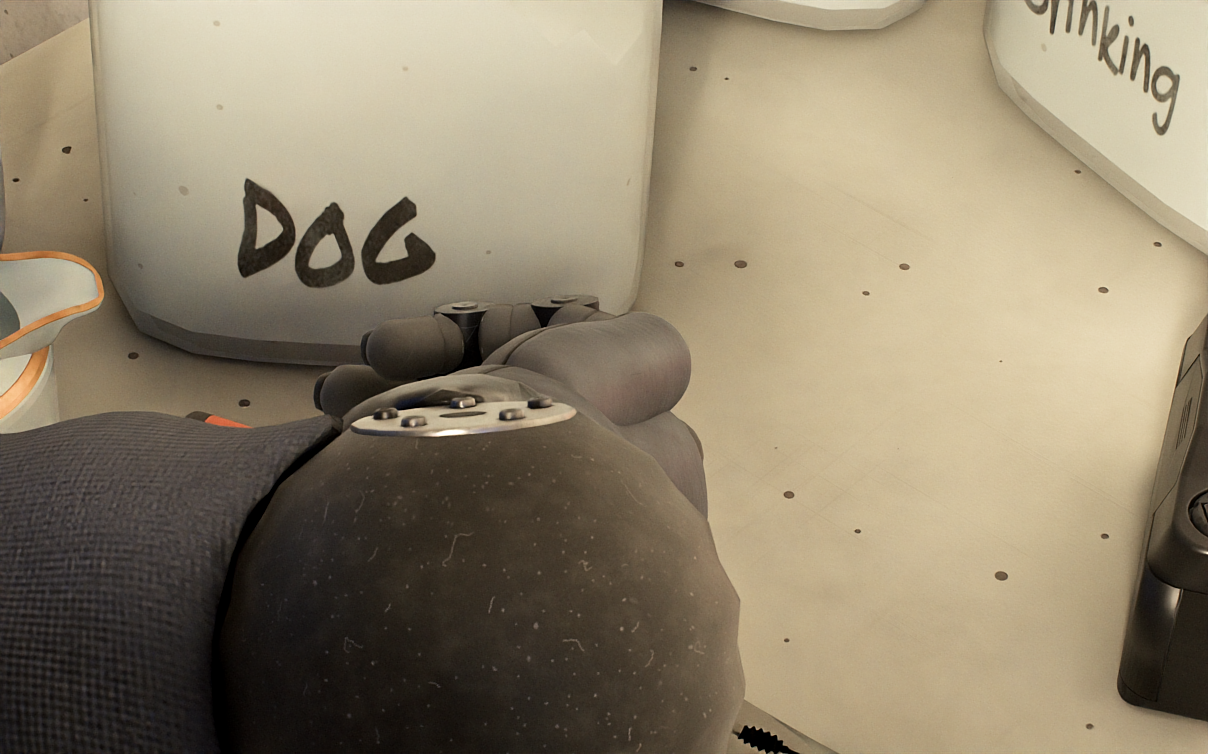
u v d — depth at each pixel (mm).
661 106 983
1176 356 906
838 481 861
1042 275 930
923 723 796
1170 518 774
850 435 875
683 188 953
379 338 634
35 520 436
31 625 428
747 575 832
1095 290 926
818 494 856
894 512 852
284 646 418
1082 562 842
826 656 812
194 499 432
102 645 427
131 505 432
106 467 439
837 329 908
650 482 432
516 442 425
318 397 653
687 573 427
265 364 885
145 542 429
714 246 933
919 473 864
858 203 952
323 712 415
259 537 433
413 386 468
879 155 970
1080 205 956
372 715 412
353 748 413
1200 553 763
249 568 429
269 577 423
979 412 884
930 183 961
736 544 840
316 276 857
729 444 870
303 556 421
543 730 410
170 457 439
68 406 868
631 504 425
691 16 1020
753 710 780
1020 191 960
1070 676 810
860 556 839
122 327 894
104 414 456
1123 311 920
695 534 432
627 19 837
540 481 420
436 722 409
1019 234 944
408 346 634
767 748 778
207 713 431
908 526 849
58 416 814
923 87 997
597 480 424
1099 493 862
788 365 895
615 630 414
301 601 418
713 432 873
